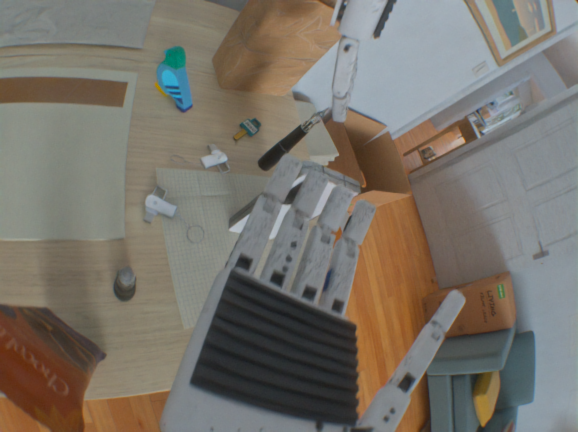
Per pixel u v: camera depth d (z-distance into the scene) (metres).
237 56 0.336
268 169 0.382
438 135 2.189
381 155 1.291
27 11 0.186
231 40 0.345
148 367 0.215
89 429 0.523
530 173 1.423
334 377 0.102
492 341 1.227
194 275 0.278
